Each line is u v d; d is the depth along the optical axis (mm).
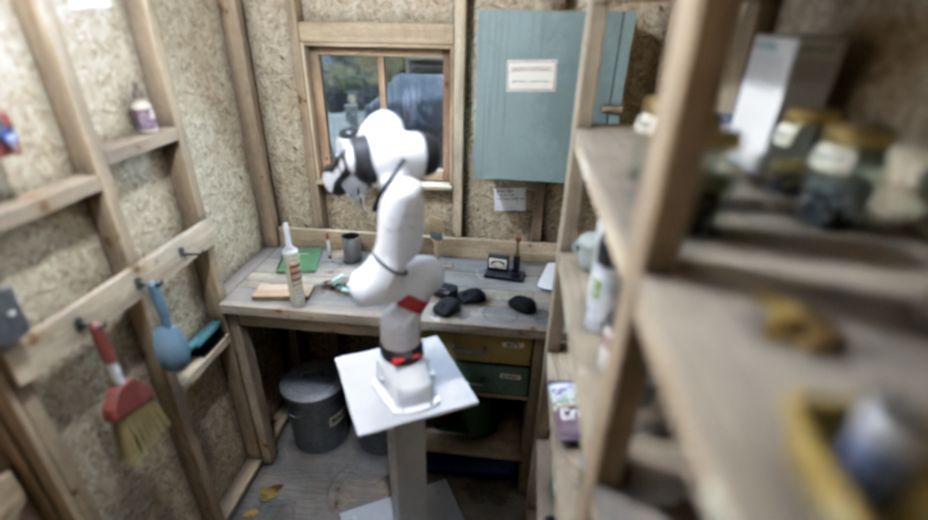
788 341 401
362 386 1407
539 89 1524
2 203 1009
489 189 2000
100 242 1282
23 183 1069
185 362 1418
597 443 658
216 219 1781
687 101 429
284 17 1788
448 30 1683
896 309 459
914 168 635
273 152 2041
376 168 1079
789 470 295
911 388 361
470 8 1699
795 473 293
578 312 1054
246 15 1801
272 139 2015
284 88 1910
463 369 1754
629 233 610
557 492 1048
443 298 1706
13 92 1034
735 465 297
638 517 627
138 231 1411
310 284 1812
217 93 1734
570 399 1221
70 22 1153
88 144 1152
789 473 293
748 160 851
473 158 1654
